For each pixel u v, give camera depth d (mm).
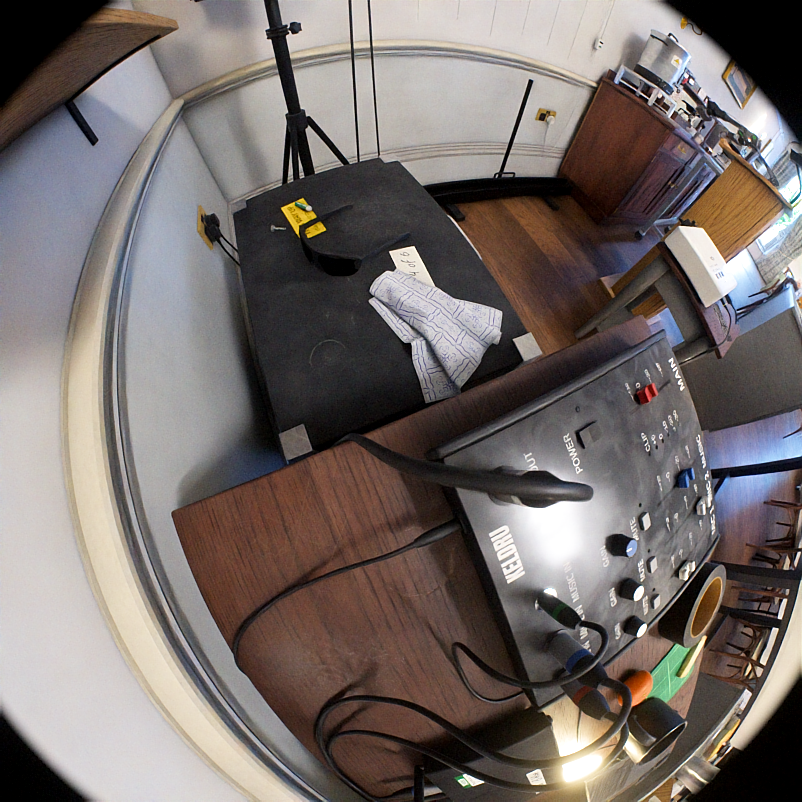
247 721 148
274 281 420
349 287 414
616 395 172
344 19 293
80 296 160
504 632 161
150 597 144
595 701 81
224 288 676
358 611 188
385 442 216
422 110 793
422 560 197
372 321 401
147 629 114
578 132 891
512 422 166
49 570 71
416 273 419
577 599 141
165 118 301
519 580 147
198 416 380
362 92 648
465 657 176
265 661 174
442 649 179
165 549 208
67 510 111
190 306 447
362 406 375
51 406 119
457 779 102
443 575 194
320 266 405
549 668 129
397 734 154
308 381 383
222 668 179
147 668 97
